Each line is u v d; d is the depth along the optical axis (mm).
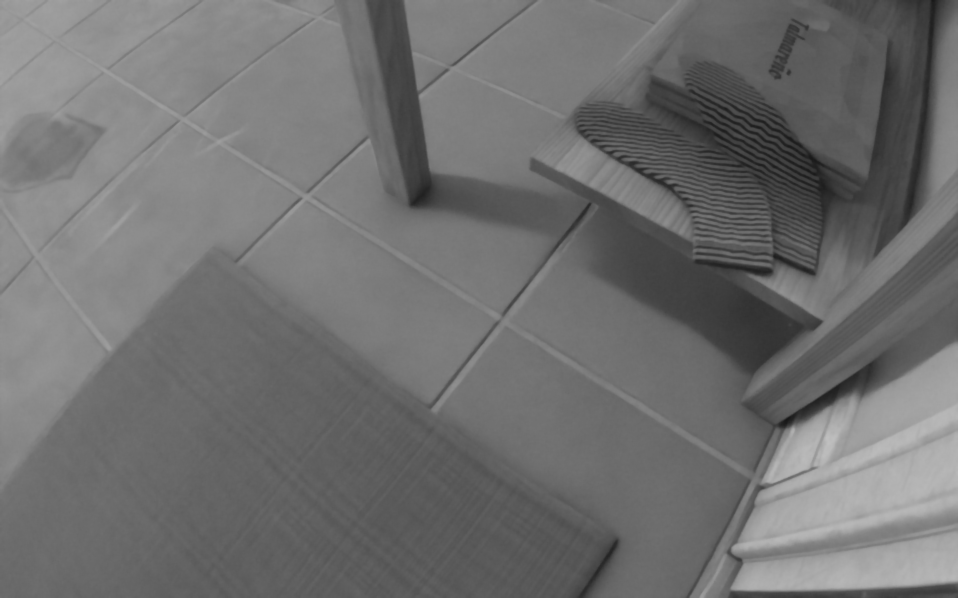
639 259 599
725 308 568
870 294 310
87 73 832
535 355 548
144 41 865
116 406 516
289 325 557
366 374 530
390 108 504
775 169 437
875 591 239
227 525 463
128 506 468
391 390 522
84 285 602
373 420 508
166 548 450
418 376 539
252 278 587
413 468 486
